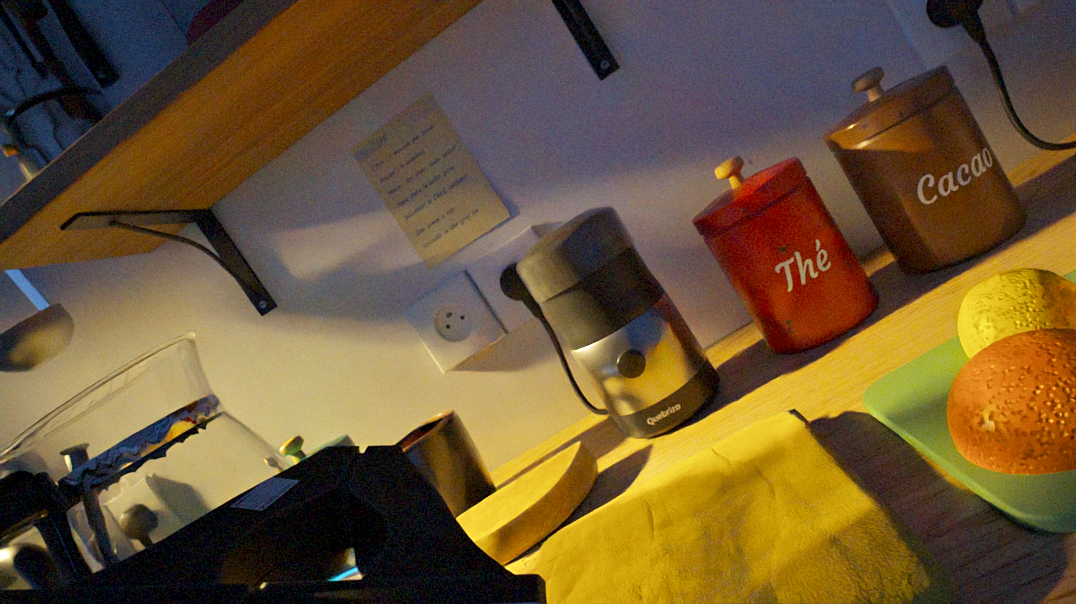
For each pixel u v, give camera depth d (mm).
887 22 568
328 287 672
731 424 437
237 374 703
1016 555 213
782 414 367
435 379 678
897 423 308
